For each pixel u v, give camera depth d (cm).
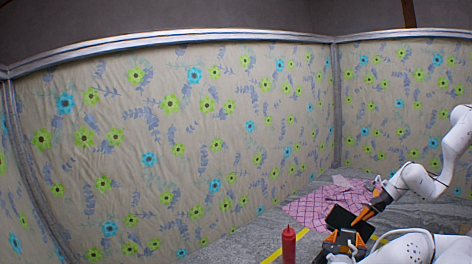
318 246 78.5
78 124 52.7
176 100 71.1
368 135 120.9
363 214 61.0
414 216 77.9
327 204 104.4
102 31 96.1
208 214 86.2
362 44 107.2
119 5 98.4
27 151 42.8
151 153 68.4
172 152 73.1
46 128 46.4
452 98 72.7
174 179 74.9
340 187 116.0
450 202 75.3
